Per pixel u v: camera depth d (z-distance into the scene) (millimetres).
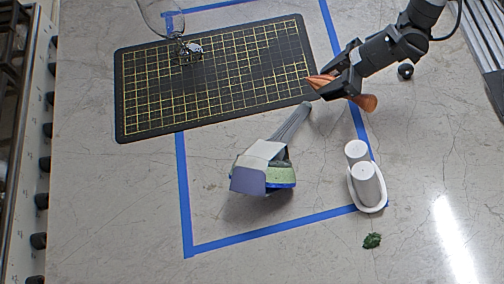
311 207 977
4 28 1233
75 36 1184
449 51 1182
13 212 1049
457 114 1092
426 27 870
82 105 1087
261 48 1172
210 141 1047
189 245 934
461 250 939
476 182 1010
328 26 1214
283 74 1135
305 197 987
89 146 1036
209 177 1005
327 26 1214
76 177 1000
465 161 1034
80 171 1007
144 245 933
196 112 1079
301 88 1116
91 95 1100
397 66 1156
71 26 1200
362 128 1070
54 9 1517
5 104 1174
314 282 904
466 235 954
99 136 1049
